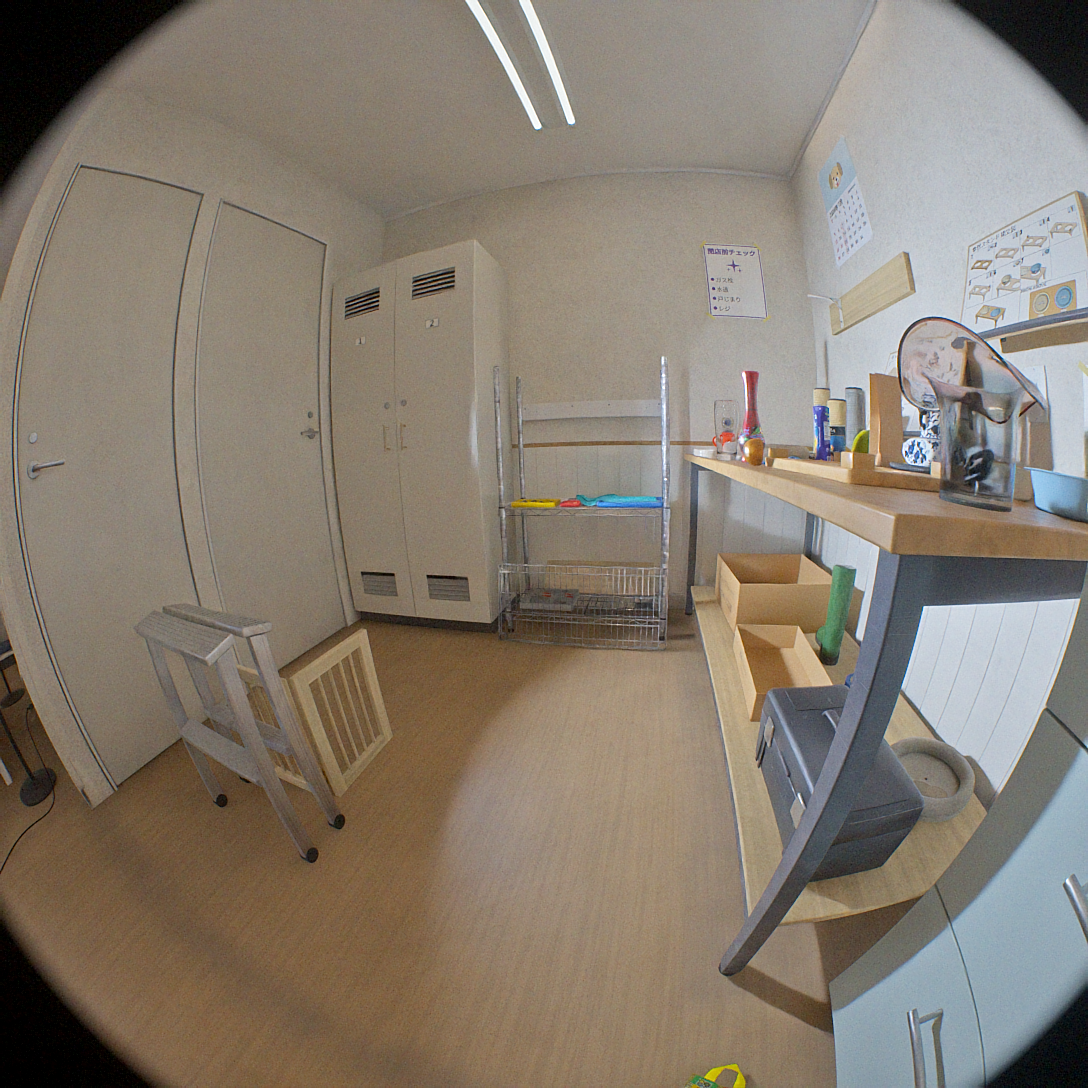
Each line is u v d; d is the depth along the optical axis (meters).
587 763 1.067
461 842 0.789
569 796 0.945
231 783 0.827
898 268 0.792
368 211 1.676
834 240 1.170
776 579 1.797
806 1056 0.213
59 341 0.392
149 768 0.752
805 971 0.391
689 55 0.666
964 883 0.181
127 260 0.527
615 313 1.809
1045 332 0.332
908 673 0.966
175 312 0.815
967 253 0.484
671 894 0.639
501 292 1.781
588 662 1.633
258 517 1.391
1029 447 0.469
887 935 0.256
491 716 1.291
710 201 1.533
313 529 1.729
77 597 0.596
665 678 1.485
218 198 0.768
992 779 0.490
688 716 1.248
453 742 1.154
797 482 0.410
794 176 1.309
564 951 0.526
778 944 0.469
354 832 0.774
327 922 0.514
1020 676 0.485
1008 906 0.106
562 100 0.963
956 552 0.205
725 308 1.693
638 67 0.777
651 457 1.964
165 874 0.443
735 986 0.405
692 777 0.979
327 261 1.507
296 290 1.375
